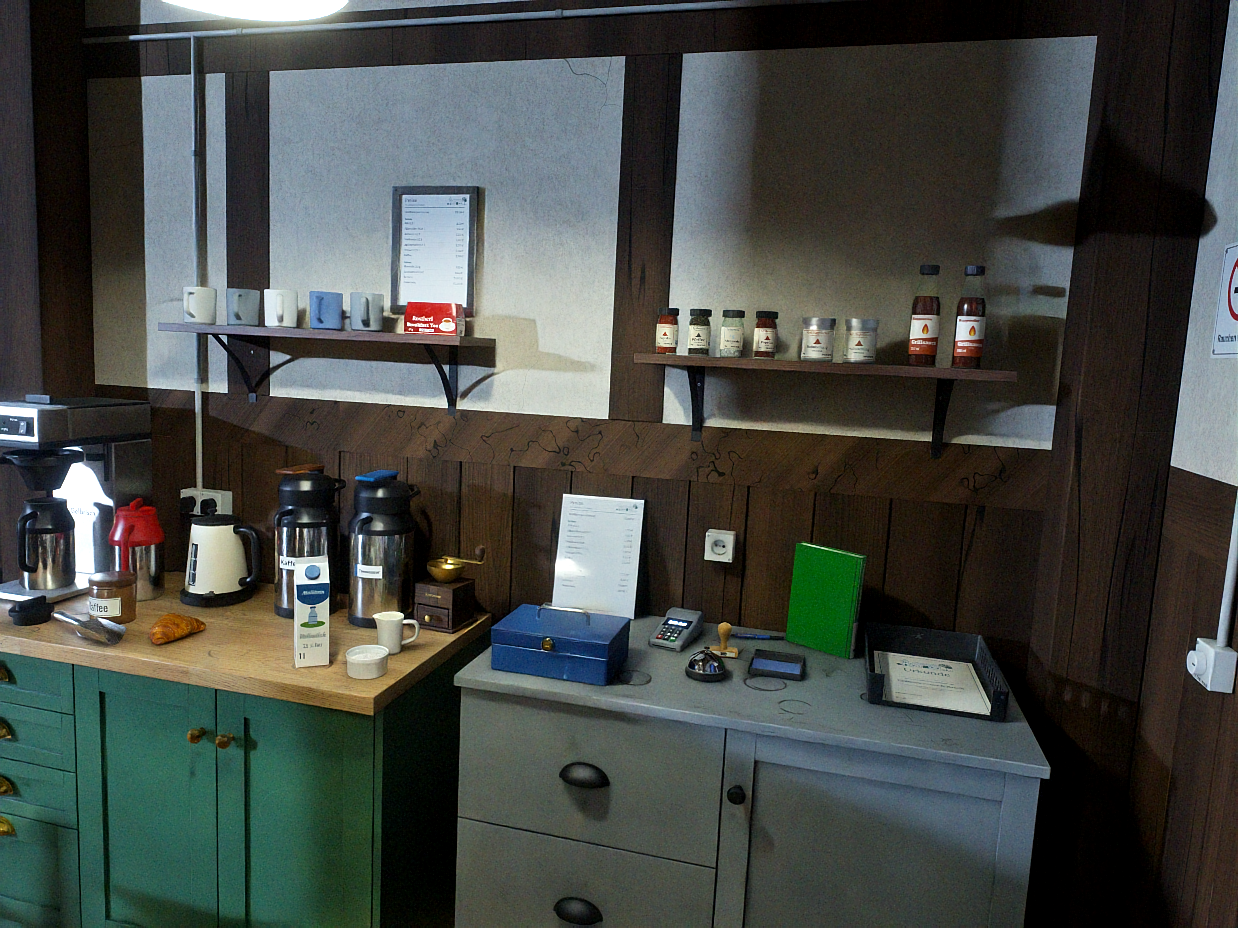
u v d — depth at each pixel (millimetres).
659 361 1914
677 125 2042
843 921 1581
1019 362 1905
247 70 2324
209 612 2182
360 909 1823
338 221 2305
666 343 1949
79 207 2468
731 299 2055
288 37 2282
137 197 2463
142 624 2070
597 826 1682
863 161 1945
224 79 2349
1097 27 1795
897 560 2021
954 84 1880
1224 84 1582
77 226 2467
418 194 2222
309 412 2391
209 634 2023
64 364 2461
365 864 1808
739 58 1991
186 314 2244
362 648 1868
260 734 1852
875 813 1544
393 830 1840
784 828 1591
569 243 2145
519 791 1719
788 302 2021
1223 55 1597
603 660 1687
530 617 1820
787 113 1977
